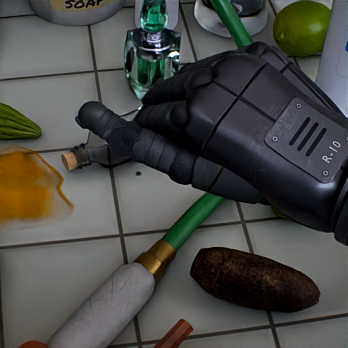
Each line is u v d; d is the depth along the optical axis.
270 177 0.391
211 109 0.392
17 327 0.561
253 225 0.635
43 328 0.562
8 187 0.648
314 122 0.397
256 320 0.576
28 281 0.588
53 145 0.682
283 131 0.392
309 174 0.387
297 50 0.751
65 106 0.715
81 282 0.590
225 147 0.392
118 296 0.545
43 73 0.744
